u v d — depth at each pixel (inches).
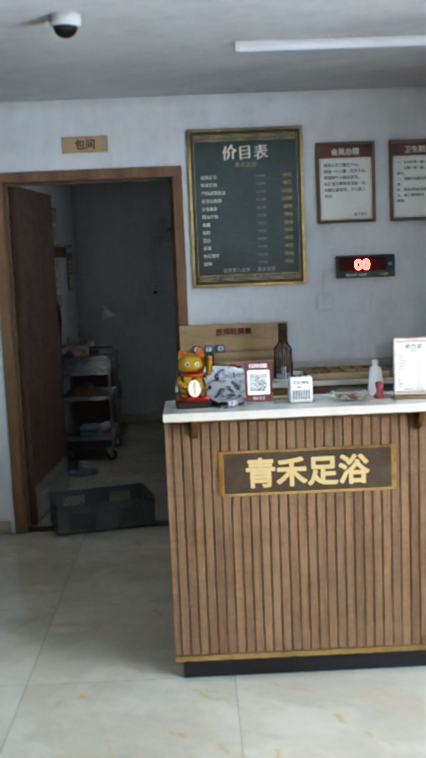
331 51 167.59
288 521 137.14
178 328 214.44
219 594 138.17
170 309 355.31
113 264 352.60
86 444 299.33
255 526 136.93
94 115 207.78
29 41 150.38
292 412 130.82
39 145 208.37
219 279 212.77
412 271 213.92
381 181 211.09
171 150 209.16
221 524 136.79
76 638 157.36
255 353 211.99
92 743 122.97
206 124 208.58
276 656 139.60
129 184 348.84
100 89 196.08
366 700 131.64
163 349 357.26
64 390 309.02
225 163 209.39
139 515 229.67
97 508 217.83
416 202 211.47
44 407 235.98
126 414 360.24
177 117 208.24
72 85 190.22
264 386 134.86
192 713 129.98
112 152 208.93
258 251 212.13
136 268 352.99
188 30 147.50
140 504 236.20
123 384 358.69
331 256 213.06
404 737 121.24
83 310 354.62
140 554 200.46
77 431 309.81
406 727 123.75
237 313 214.29
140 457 297.21
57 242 303.63
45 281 241.72
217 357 211.92
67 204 336.12
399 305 214.88
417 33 155.94
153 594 176.43
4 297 212.16
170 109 207.98
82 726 127.57
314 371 207.27
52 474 242.07
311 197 211.21
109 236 351.20
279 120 208.82
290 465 135.70
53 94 199.65
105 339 356.26
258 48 156.77
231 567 137.67
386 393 140.98
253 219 211.16
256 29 148.68
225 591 138.34
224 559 137.69
